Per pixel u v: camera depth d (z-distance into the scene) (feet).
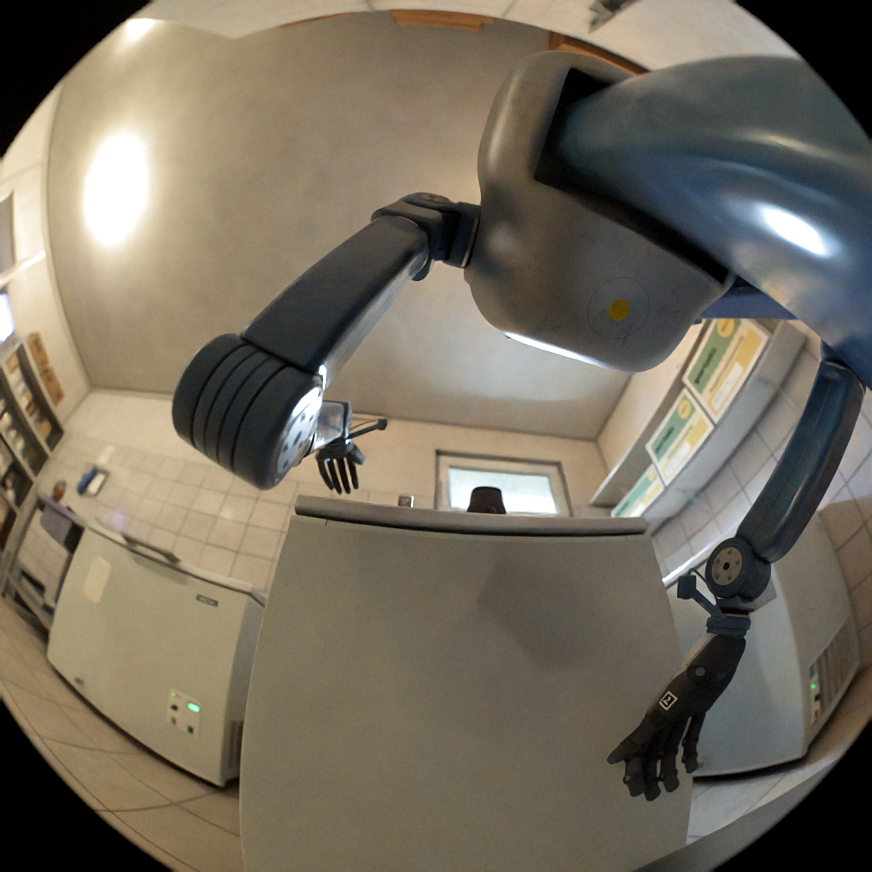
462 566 1.549
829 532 1.815
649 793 0.457
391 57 2.872
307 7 1.044
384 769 0.775
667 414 4.912
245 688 2.441
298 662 1.069
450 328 6.867
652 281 1.005
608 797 0.618
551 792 0.696
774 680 1.005
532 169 0.807
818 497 0.609
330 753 0.789
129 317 6.006
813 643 0.907
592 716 0.984
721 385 3.615
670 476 4.668
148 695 1.599
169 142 3.131
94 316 5.680
